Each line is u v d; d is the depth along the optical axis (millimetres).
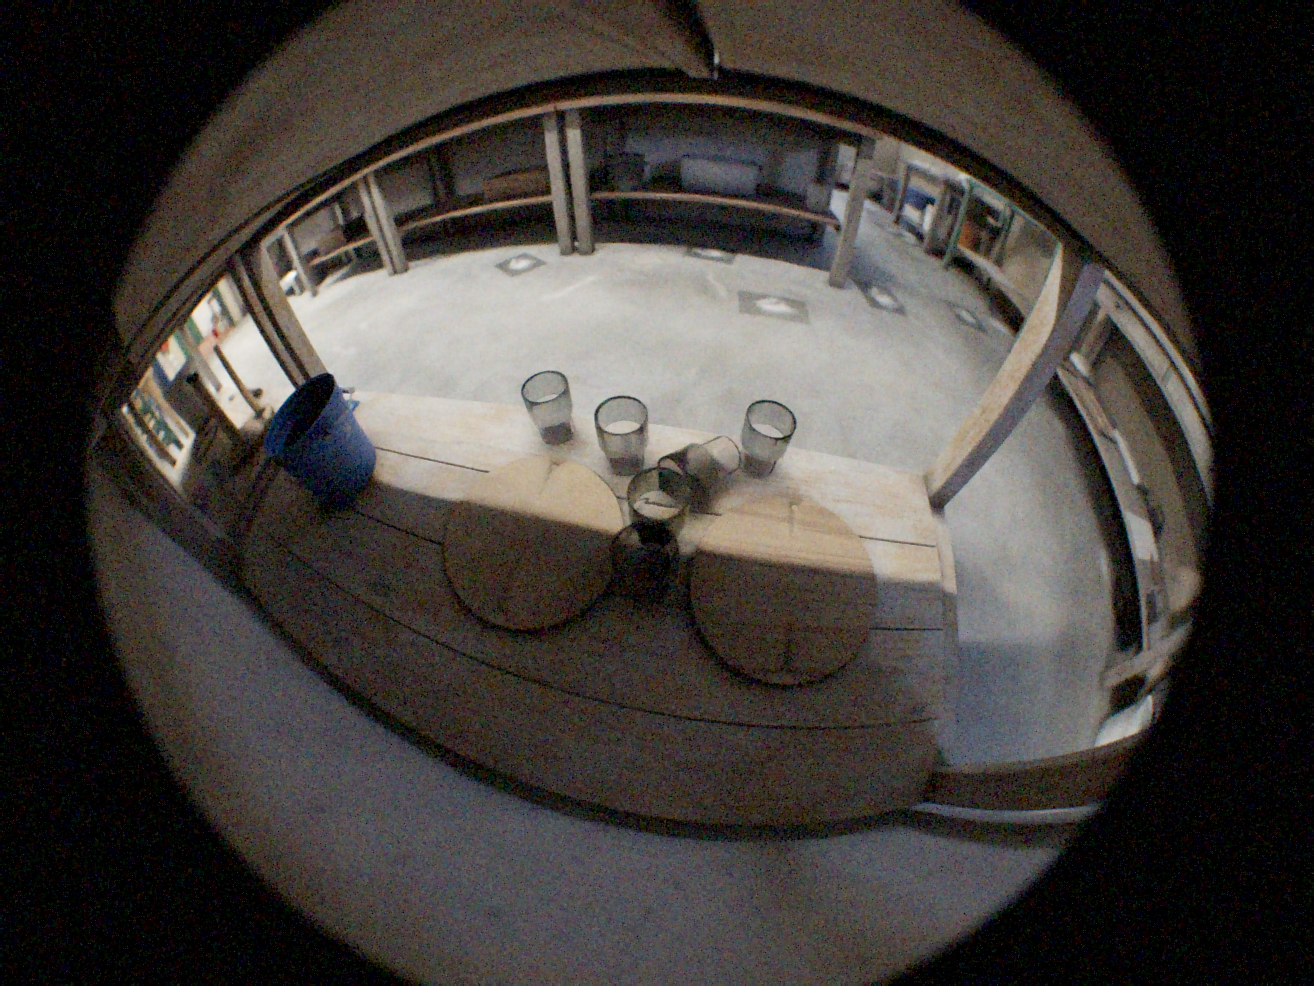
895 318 1298
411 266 1801
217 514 562
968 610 604
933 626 445
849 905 101
